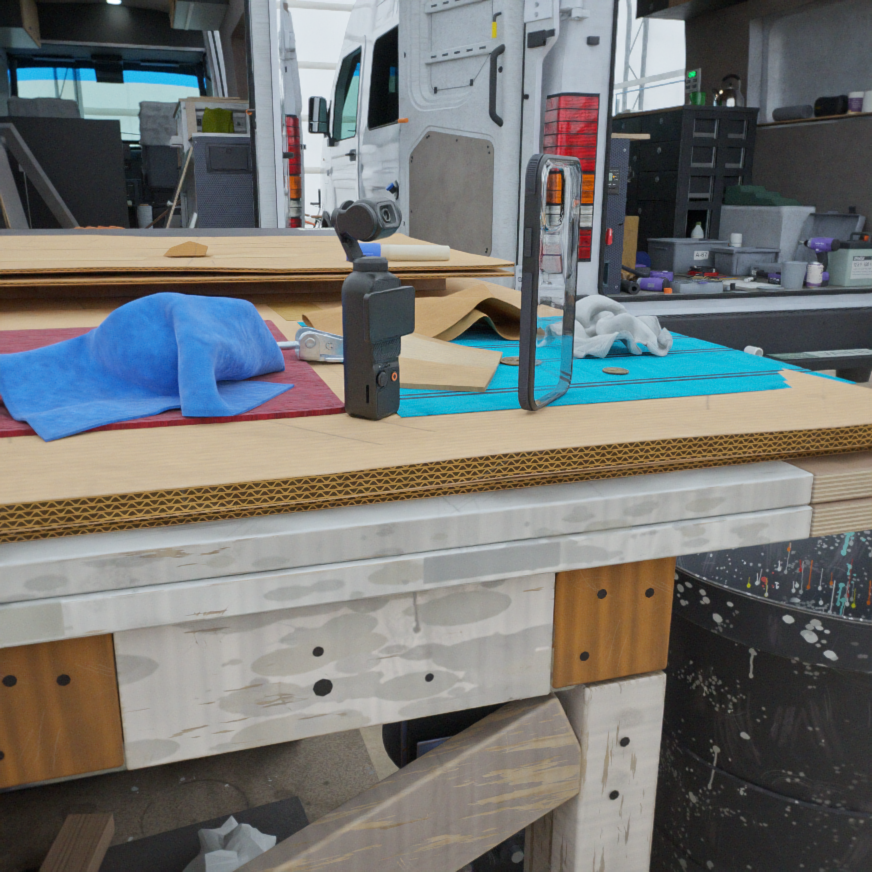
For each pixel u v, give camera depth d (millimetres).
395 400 571
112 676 444
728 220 4995
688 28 5450
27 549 413
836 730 959
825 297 3899
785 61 4993
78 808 1216
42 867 1055
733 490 516
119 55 7512
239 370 604
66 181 6200
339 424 550
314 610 471
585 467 497
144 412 551
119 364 582
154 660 450
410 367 688
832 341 3794
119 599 416
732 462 545
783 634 933
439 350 736
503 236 3464
